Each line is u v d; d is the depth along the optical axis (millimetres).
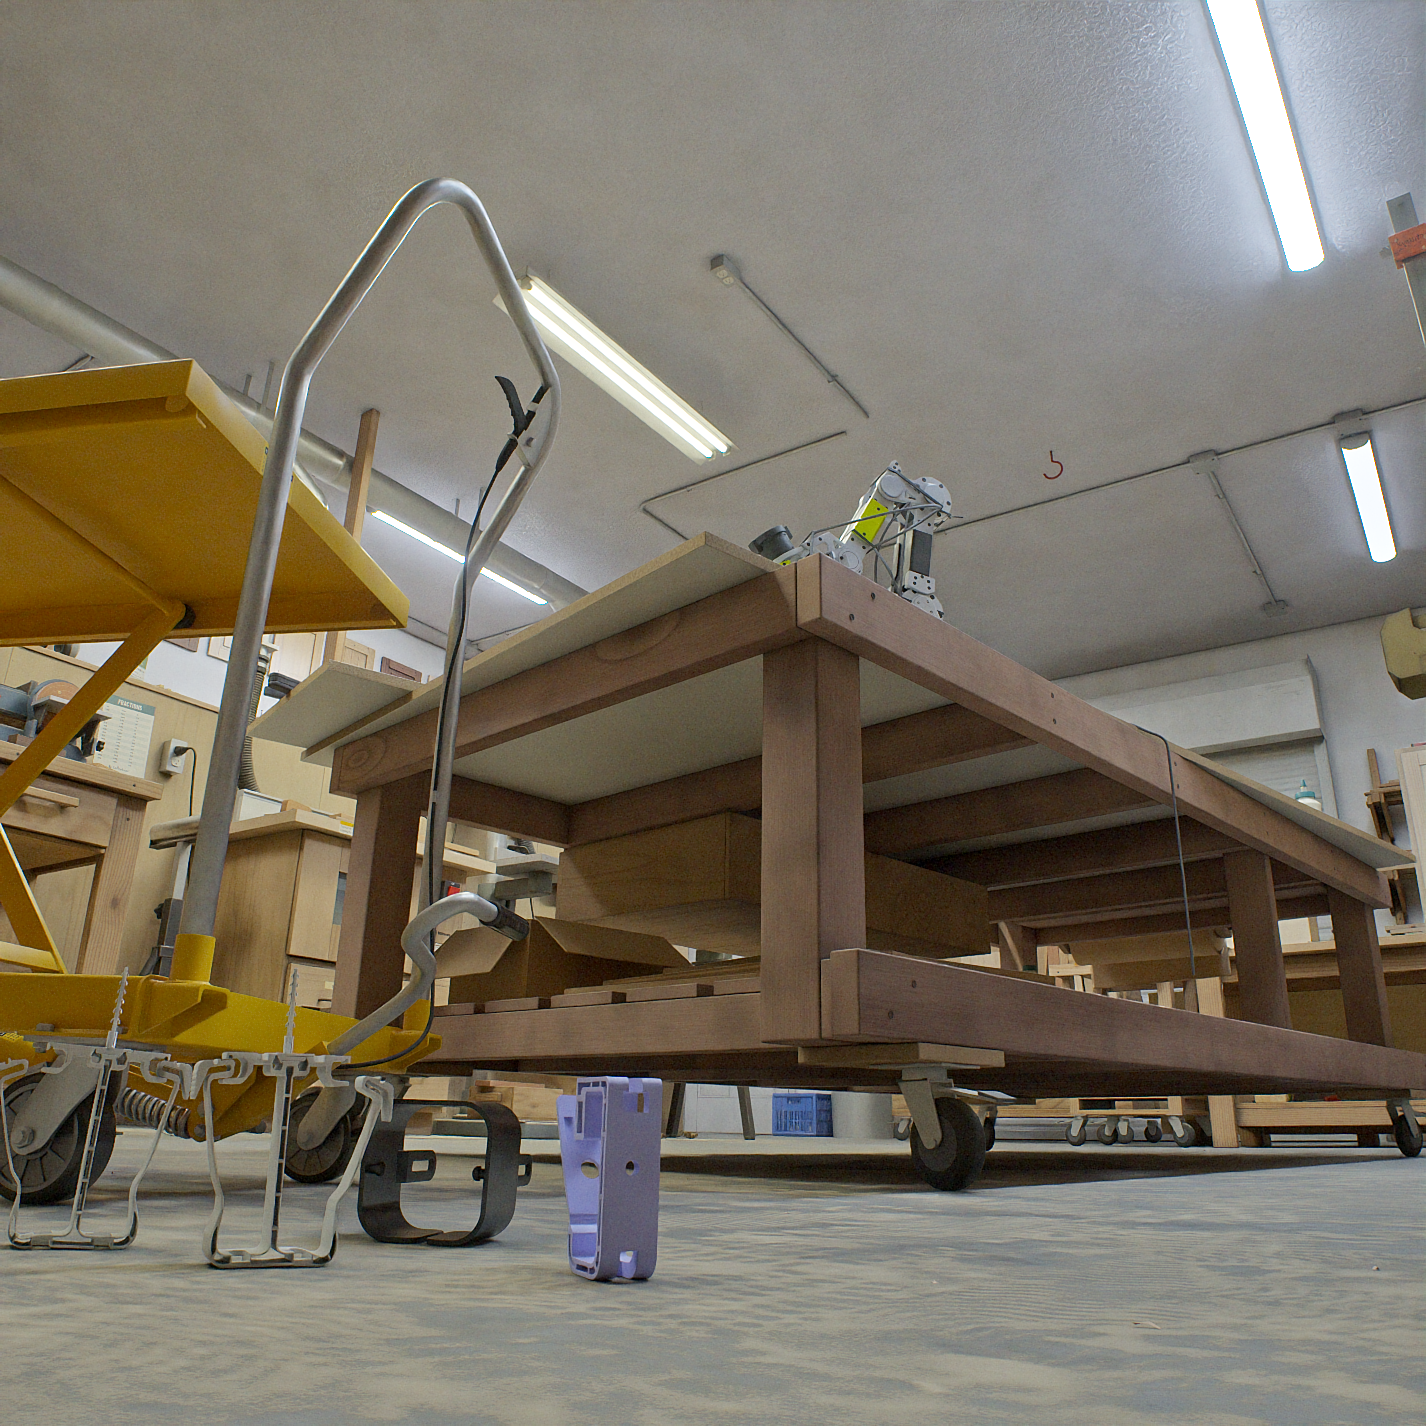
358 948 1961
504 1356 321
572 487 5240
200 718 3753
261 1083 906
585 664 1642
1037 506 5267
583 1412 261
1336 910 2955
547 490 5269
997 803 2262
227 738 797
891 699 1833
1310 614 6307
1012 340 4181
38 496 1103
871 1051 1256
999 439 4791
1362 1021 2839
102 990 745
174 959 743
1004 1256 602
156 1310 365
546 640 1640
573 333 3971
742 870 2144
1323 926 5961
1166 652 6863
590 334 3940
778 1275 514
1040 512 5349
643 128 3312
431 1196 955
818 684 1369
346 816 3478
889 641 1433
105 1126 727
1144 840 2501
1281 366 4262
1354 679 6276
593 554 5855
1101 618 6433
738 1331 371
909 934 2489
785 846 1332
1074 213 3578
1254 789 2265
